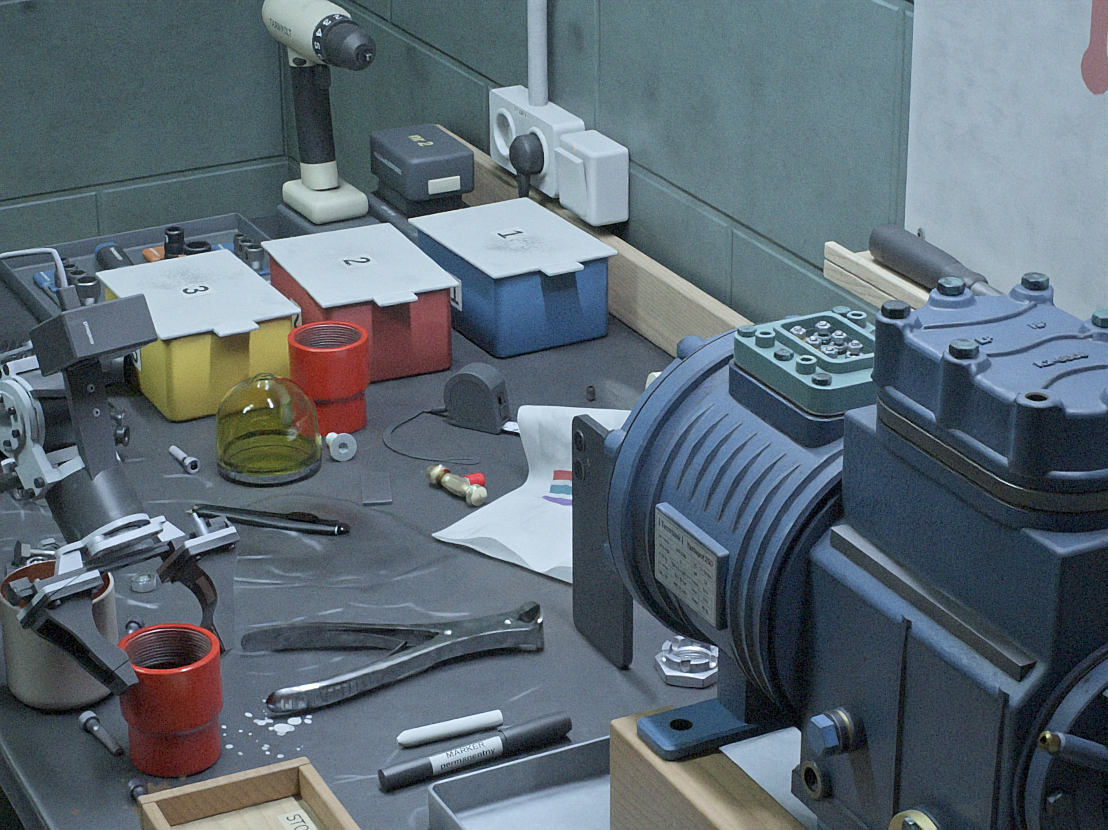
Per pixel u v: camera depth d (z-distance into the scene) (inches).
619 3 92.08
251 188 126.87
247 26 123.66
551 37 97.65
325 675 70.39
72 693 68.12
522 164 96.96
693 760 58.28
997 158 71.72
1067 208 69.21
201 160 125.09
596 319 92.52
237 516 79.07
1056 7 67.91
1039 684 47.81
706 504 56.60
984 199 72.68
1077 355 49.21
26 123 120.27
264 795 63.39
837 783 54.49
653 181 92.33
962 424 49.01
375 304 88.09
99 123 121.96
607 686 69.73
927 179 75.11
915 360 50.25
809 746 53.33
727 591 55.82
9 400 65.53
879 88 77.76
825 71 80.38
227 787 62.82
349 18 96.03
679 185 90.60
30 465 65.50
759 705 58.91
